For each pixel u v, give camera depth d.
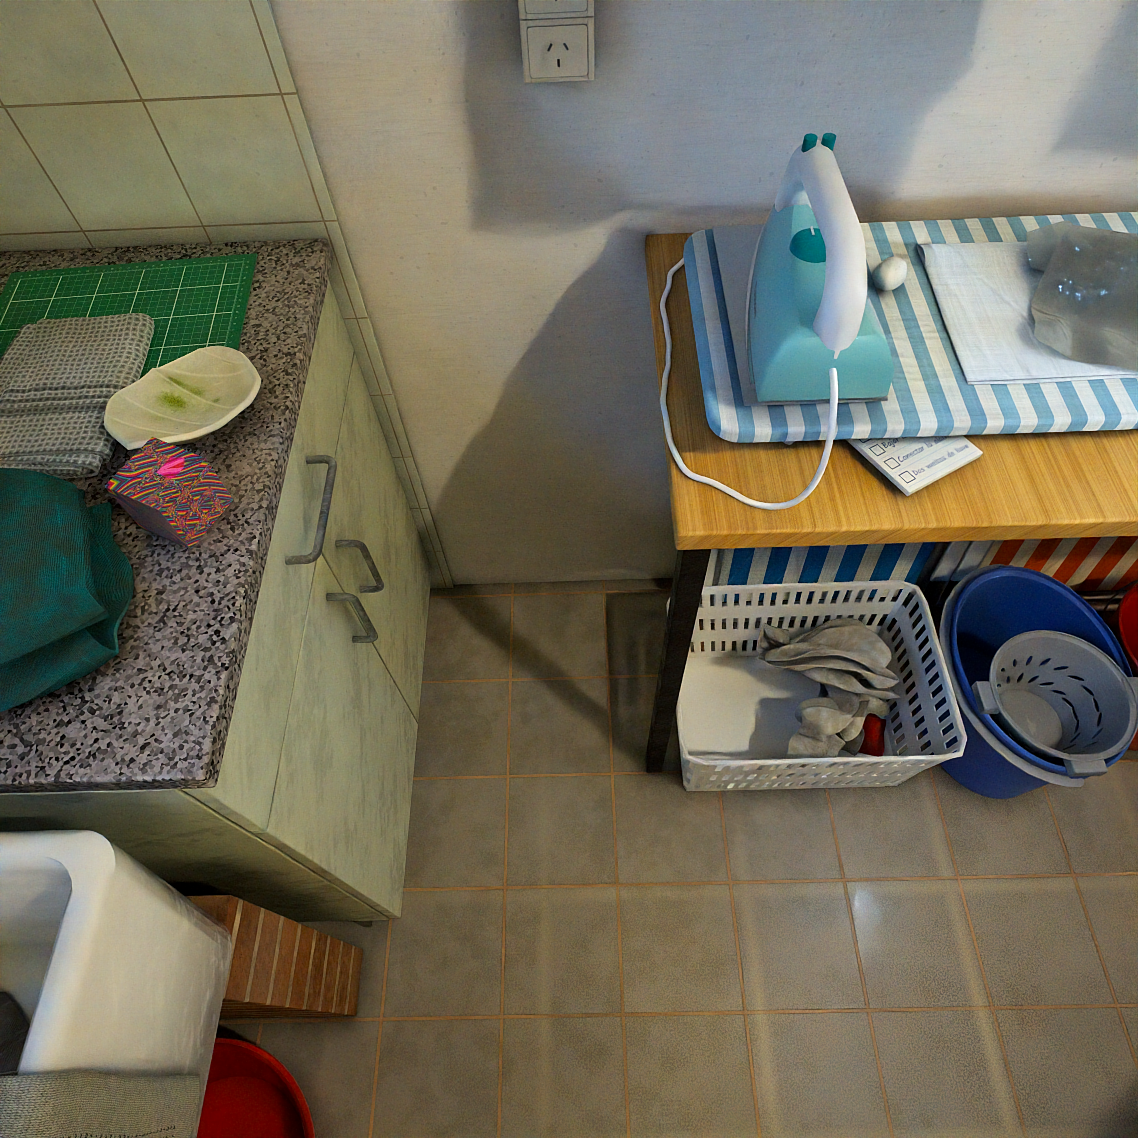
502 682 1.601
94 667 0.657
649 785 1.480
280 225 0.962
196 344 0.876
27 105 0.837
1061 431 0.720
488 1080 1.244
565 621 1.670
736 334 0.757
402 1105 1.230
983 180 0.934
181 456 0.710
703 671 1.591
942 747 1.316
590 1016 1.285
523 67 0.788
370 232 0.981
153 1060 0.656
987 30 0.796
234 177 0.909
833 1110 1.207
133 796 0.657
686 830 1.435
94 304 0.918
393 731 1.286
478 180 0.925
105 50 0.792
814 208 0.649
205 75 0.814
